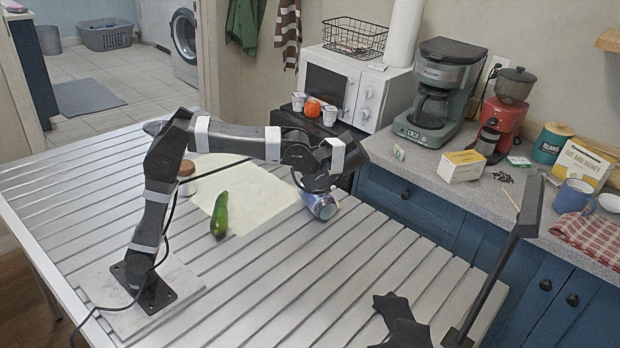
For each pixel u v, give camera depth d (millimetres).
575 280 1113
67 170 1305
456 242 1331
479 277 1087
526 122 1567
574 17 1353
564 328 1189
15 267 1912
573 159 1302
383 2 1795
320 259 1082
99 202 1184
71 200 1183
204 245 1082
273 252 1086
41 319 1702
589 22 1331
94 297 897
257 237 1131
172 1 3581
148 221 794
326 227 1196
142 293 908
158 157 706
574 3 1339
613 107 1375
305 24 2140
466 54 1314
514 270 1236
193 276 975
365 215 1260
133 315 870
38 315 1716
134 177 1303
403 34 1522
